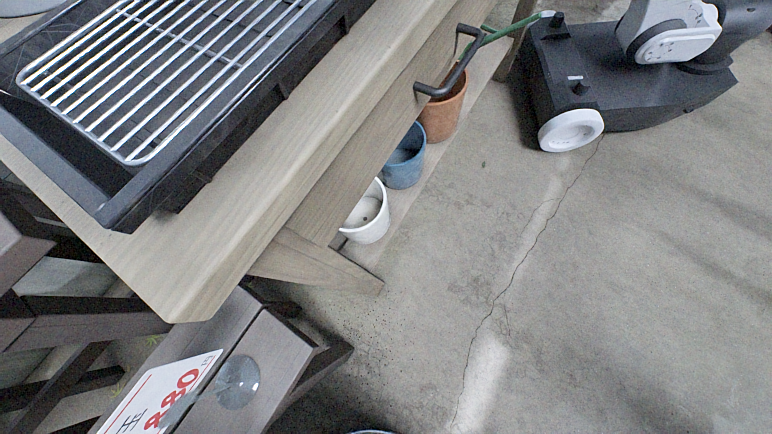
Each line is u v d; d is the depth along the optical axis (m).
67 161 0.128
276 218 0.161
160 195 0.124
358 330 0.841
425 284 0.877
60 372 0.672
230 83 0.150
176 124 0.175
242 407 0.365
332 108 0.170
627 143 1.008
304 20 0.153
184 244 0.142
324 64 0.187
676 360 0.732
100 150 0.173
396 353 0.806
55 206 0.161
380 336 0.828
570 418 0.706
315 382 0.539
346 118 0.176
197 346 0.402
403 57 0.205
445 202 0.985
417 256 0.916
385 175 0.704
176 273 0.136
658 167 0.958
